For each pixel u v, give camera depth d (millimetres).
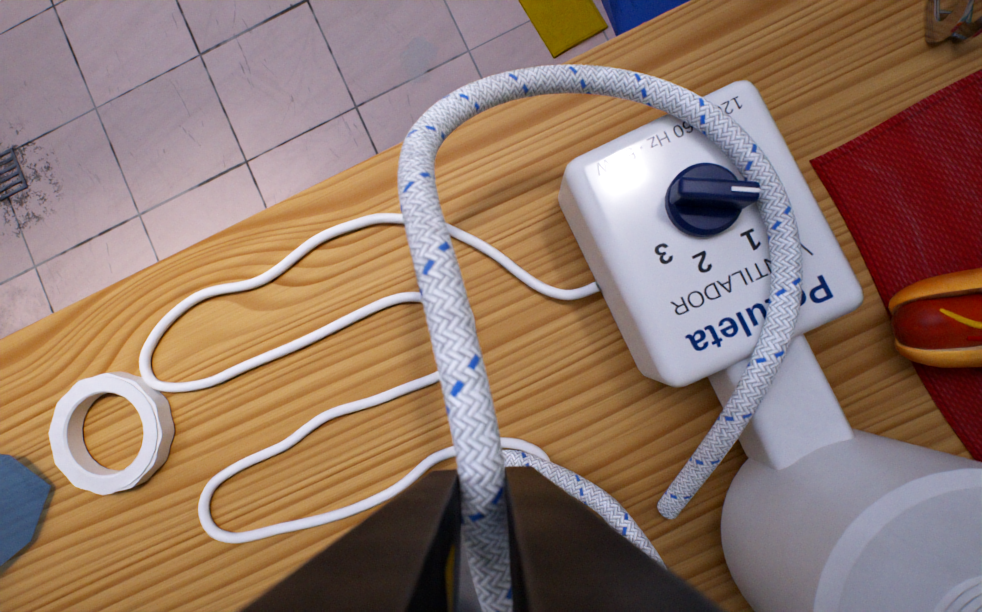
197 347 256
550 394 241
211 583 250
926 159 232
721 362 186
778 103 239
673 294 188
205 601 250
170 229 1113
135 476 244
